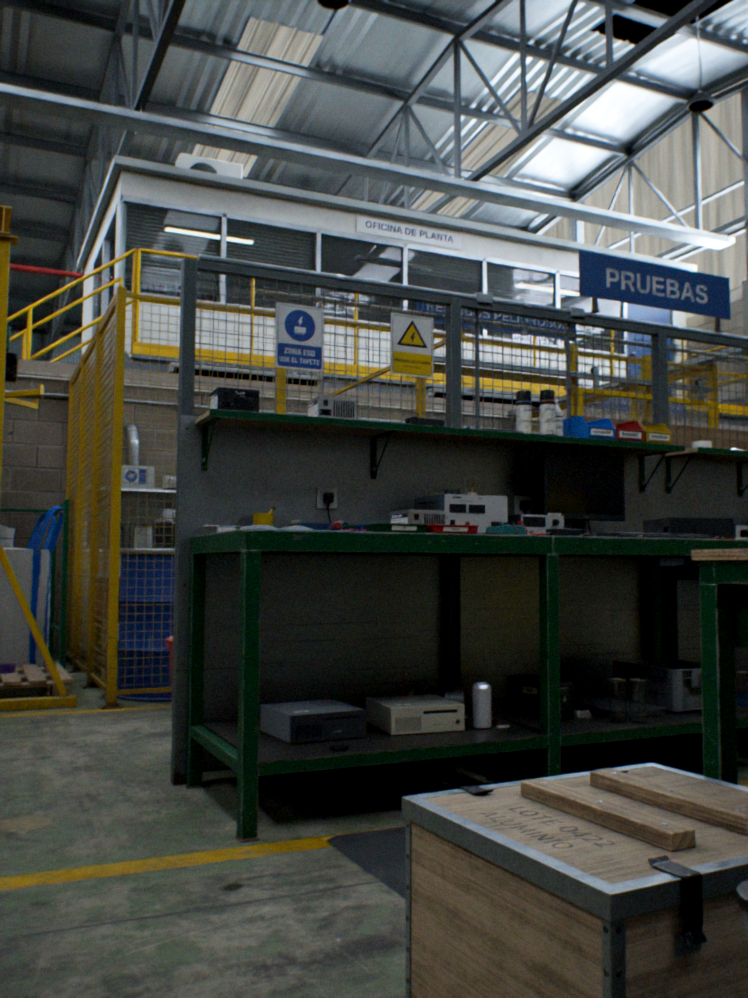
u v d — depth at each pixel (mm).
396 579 3620
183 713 3228
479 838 1102
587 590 4013
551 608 3042
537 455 3948
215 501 3330
